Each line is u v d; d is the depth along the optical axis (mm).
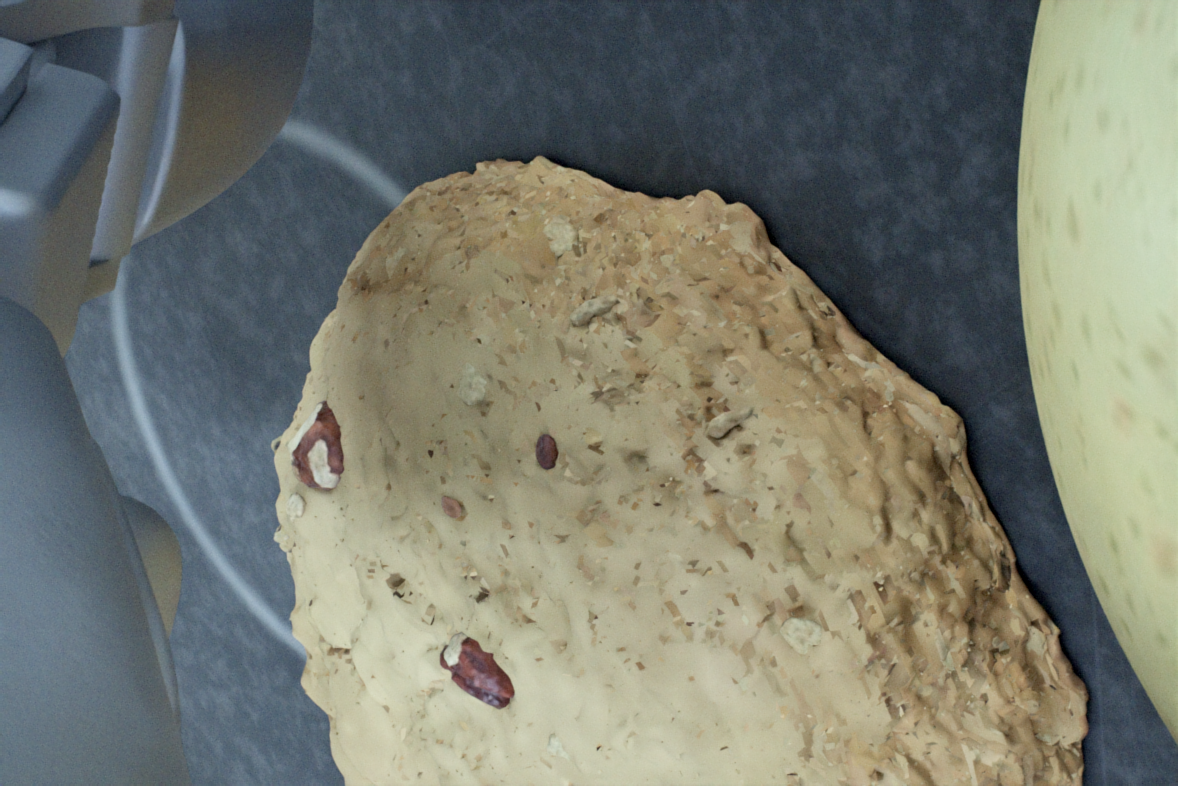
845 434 192
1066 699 196
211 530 277
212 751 297
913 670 192
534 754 212
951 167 186
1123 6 85
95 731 100
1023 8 175
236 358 260
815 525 192
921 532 192
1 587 104
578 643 204
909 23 183
